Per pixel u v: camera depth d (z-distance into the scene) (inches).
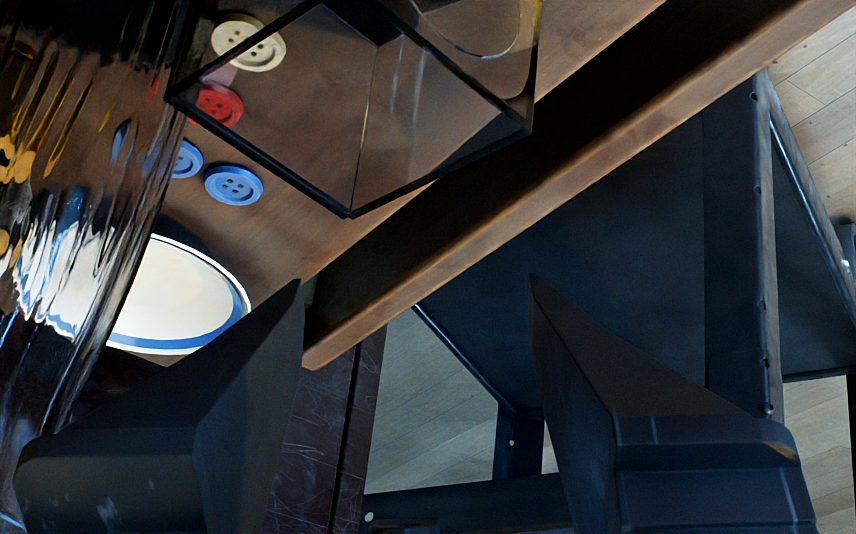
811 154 70.44
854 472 70.72
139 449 8.08
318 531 30.76
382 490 113.41
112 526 8.42
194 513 8.35
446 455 106.27
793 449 8.04
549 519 47.29
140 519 8.38
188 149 21.17
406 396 98.44
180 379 8.97
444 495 49.85
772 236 51.23
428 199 25.86
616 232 64.89
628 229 64.58
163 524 8.41
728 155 52.02
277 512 30.34
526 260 67.74
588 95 22.18
